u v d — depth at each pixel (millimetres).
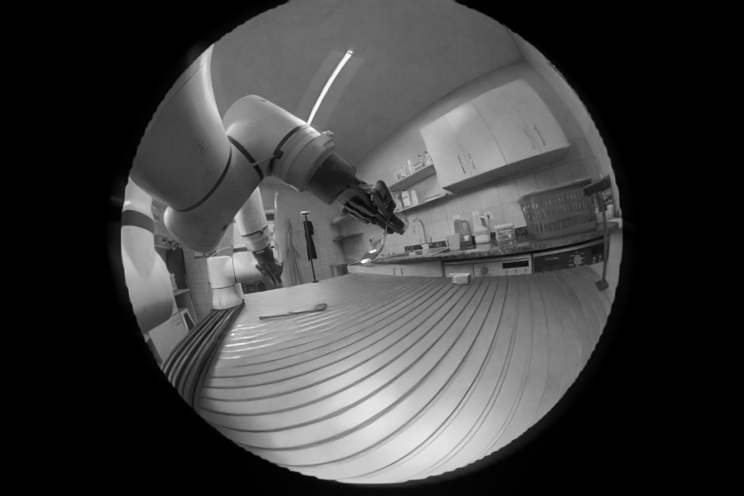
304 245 2873
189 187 53
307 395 150
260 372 185
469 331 275
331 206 3392
